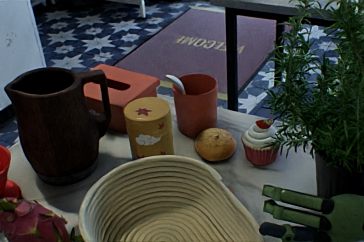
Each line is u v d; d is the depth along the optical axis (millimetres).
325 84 596
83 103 793
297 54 569
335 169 663
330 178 681
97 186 695
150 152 800
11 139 2281
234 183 806
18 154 915
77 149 790
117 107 907
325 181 695
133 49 3013
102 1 3783
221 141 850
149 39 3113
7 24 2267
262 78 2599
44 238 653
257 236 597
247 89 2514
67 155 785
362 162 639
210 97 879
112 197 721
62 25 3427
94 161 842
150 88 962
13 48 2330
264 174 819
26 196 814
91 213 676
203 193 720
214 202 700
